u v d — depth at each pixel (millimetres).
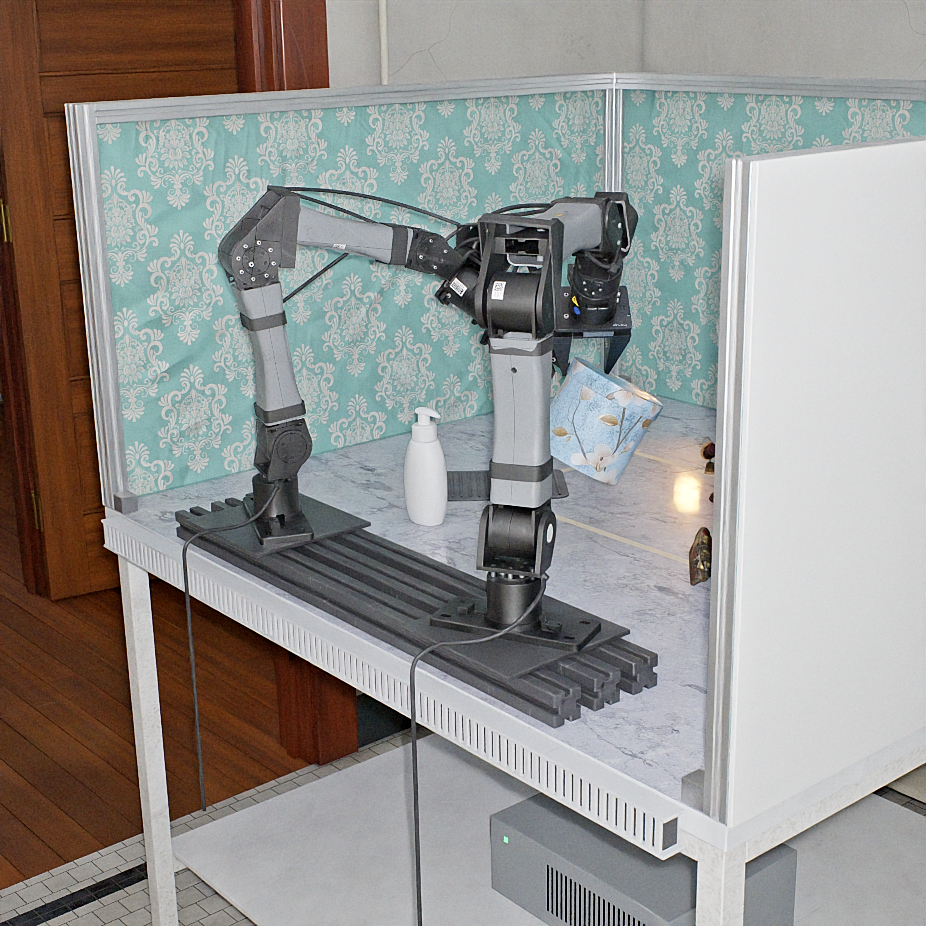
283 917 2306
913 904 2308
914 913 2285
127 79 3900
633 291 2900
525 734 1577
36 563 4179
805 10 3078
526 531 1669
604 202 1796
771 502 1314
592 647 1678
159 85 3947
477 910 2314
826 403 1334
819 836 2500
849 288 1319
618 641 1697
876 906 2305
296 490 2077
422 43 3017
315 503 2171
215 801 3098
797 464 1326
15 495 4194
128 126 2213
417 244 2044
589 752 1530
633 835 1453
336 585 1877
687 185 2738
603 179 2860
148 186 2255
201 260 2341
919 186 1353
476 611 1749
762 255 1232
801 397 1308
